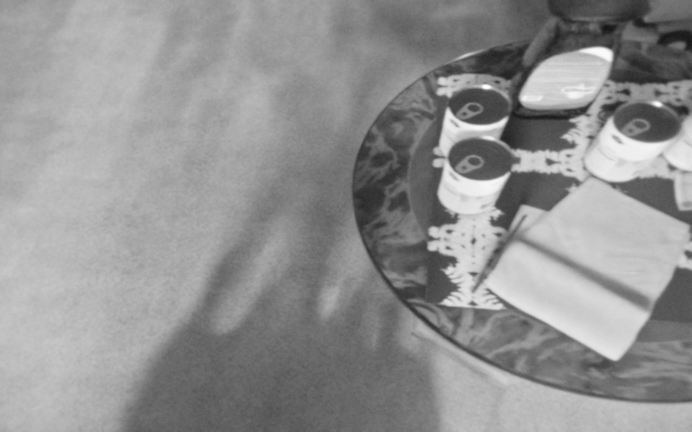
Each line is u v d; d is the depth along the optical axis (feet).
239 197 5.026
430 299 2.236
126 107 5.589
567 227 2.361
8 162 5.279
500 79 2.818
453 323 2.195
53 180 5.166
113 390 4.197
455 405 4.074
